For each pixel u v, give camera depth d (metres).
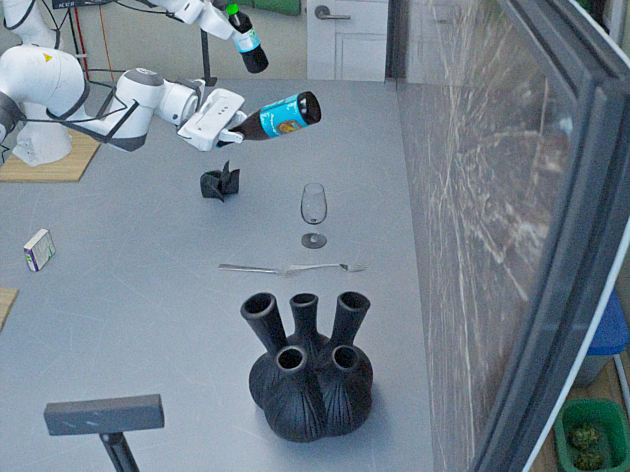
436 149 1.244
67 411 0.577
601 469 1.107
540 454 1.161
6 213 1.685
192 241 1.588
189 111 1.413
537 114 0.573
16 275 1.479
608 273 0.394
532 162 0.591
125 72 1.405
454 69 1.037
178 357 1.291
